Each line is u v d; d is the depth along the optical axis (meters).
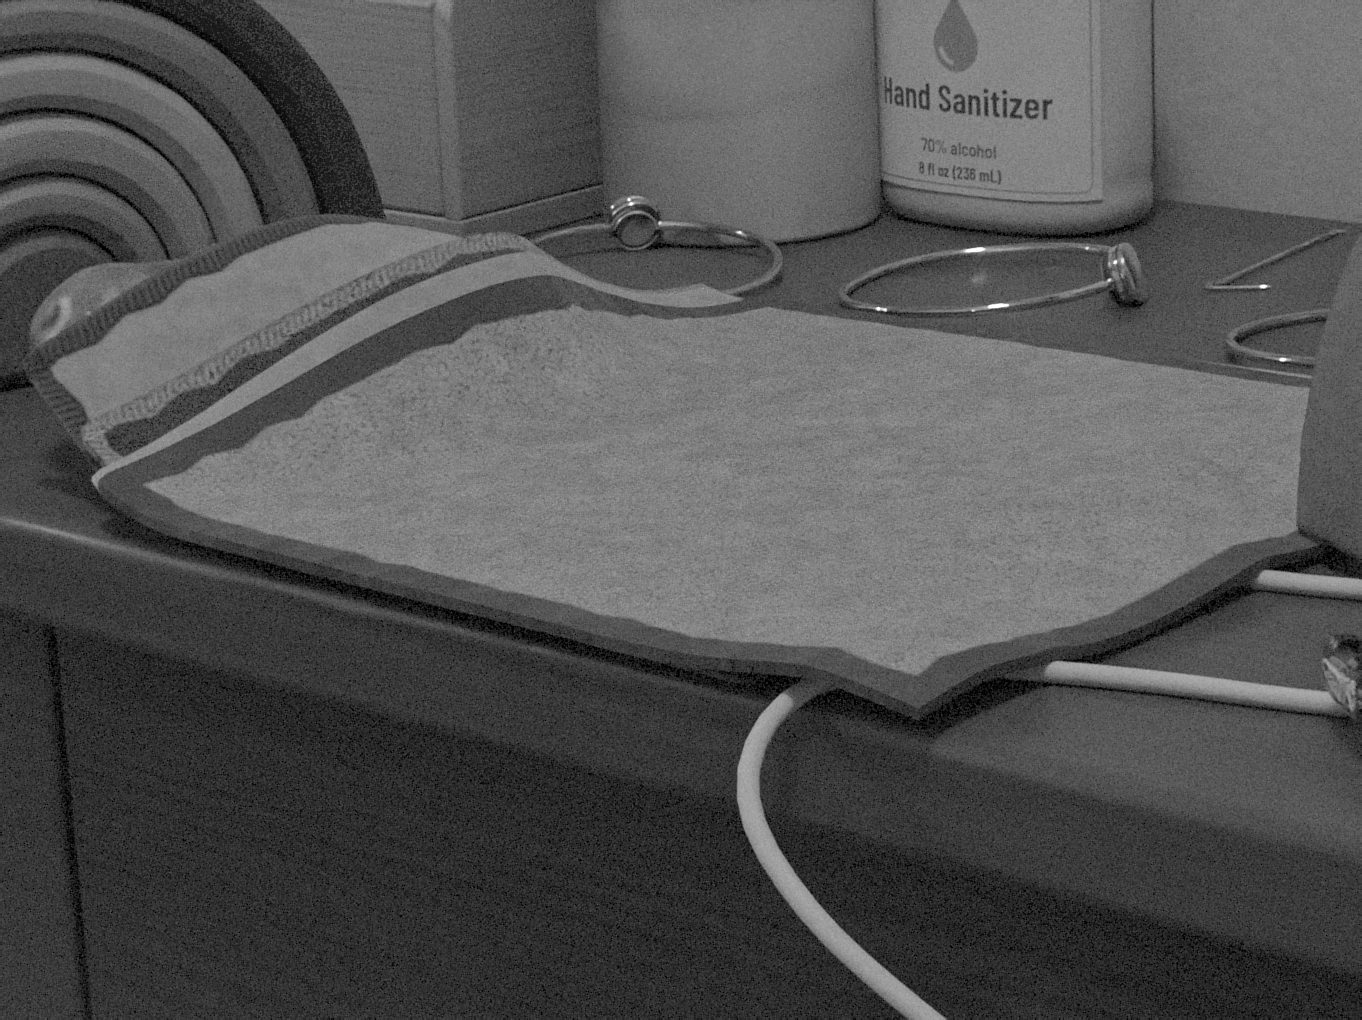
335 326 0.705
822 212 0.886
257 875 0.696
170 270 0.703
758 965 0.614
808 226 0.885
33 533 0.686
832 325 0.777
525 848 0.645
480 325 0.715
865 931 0.596
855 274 0.852
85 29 0.772
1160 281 0.832
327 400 0.695
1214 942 0.550
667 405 0.720
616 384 0.727
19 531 0.688
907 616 0.580
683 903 0.622
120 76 0.780
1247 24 0.908
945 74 0.881
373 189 0.822
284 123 0.813
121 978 0.733
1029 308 0.794
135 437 0.685
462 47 0.882
